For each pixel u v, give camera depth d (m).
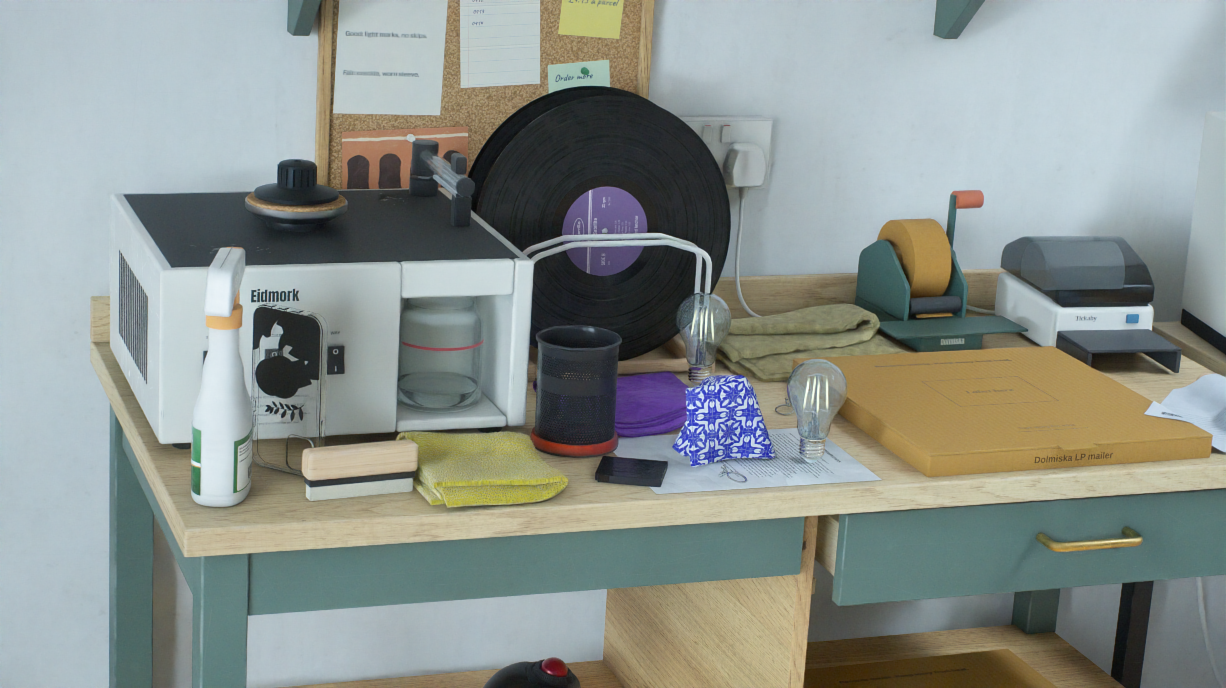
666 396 2.590
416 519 2.257
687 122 2.899
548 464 2.356
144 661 2.804
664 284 2.768
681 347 2.784
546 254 2.653
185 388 2.358
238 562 2.237
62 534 2.818
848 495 2.405
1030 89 3.079
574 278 2.730
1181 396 2.772
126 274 2.521
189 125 2.735
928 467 2.447
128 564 2.765
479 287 2.430
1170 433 2.554
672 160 2.742
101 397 2.788
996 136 3.081
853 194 3.037
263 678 2.953
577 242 2.663
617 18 2.858
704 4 2.901
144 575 2.775
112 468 2.746
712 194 2.766
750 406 2.439
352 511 2.257
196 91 2.727
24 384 2.754
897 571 2.458
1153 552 2.558
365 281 2.389
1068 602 3.318
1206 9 3.132
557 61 2.849
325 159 2.782
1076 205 3.149
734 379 2.431
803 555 2.459
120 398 2.538
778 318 2.872
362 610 2.971
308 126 2.781
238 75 2.738
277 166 2.506
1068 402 2.640
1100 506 2.519
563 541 2.348
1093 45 3.092
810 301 3.007
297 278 2.365
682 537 2.390
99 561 2.842
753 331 2.822
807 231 3.030
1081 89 3.104
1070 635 3.335
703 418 2.424
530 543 2.337
